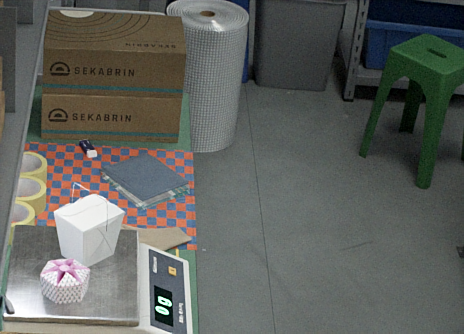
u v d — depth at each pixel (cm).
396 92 501.7
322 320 379.7
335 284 394.6
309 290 391.3
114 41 288.8
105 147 298.0
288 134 467.7
